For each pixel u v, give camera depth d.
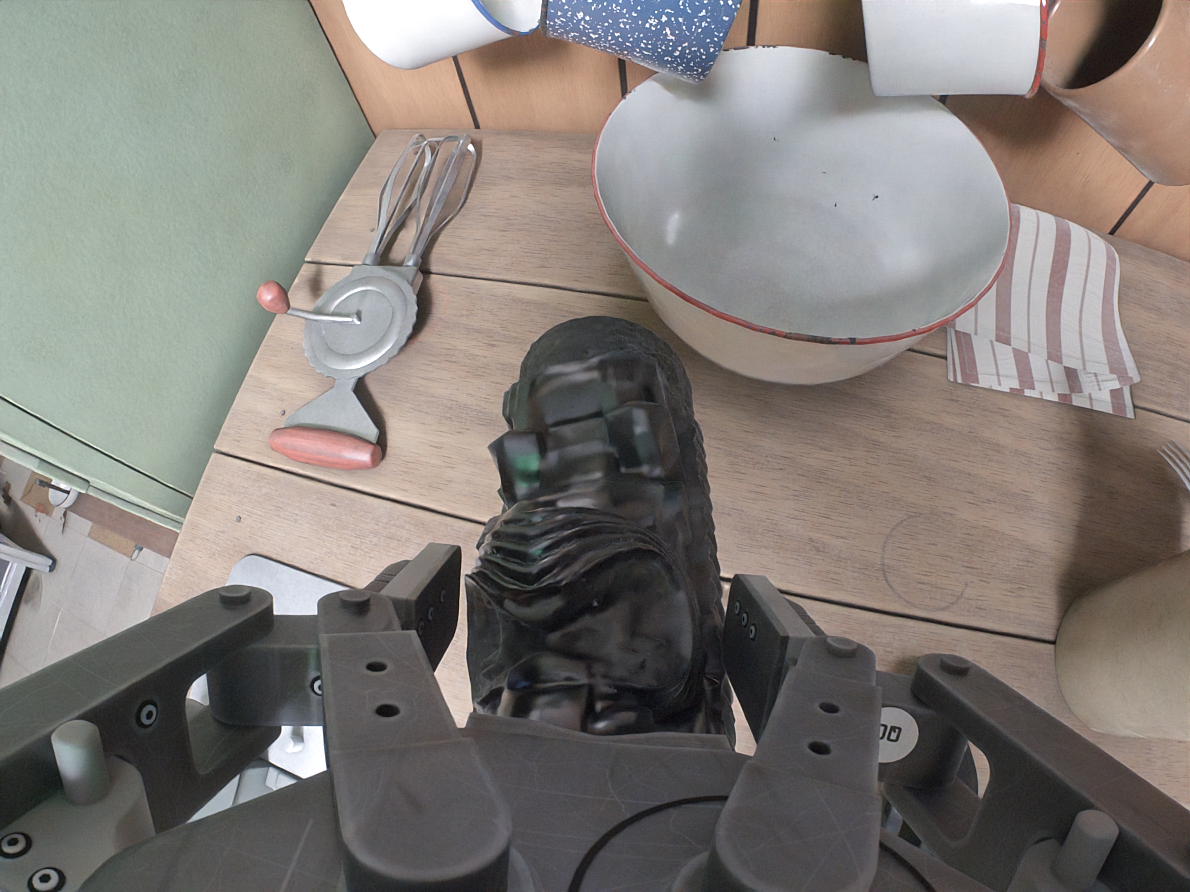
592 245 0.448
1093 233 0.367
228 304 0.433
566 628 0.122
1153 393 0.344
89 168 0.283
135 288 0.343
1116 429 0.340
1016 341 0.369
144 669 0.058
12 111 0.222
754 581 0.123
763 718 0.097
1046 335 0.367
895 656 0.312
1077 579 0.309
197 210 0.378
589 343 0.185
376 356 0.399
